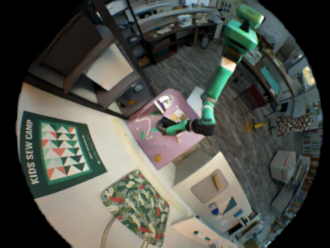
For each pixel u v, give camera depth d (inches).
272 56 35.85
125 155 22.47
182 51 76.74
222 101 67.47
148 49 60.03
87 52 9.02
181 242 9.58
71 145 8.77
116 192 10.26
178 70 74.24
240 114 64.64
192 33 74.26
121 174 16.26
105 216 6.30
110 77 19.70
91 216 4.57
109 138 20.52
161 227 10.13
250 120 62.91
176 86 72.62
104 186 10.46
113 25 6.31
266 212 39.57
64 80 9.73
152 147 34.03
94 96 23.34
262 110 61.82
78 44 5.79
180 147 33.02
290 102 53.32
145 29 48.17
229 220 25.17
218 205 27.94
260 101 37.41
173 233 11.63
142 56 65.26
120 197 10.06
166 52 73.42
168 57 77.20
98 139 16.37
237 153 61.72
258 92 35.26
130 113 37.77
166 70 75.41
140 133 35.06
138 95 38.31
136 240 5.73
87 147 12.15
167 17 42.01
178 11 34.94
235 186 28.24
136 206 10.91
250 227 20.31
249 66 38.58
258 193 51.64
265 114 60.92
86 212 4.45
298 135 44.19
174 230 12.79
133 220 8.07
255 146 59.81
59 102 8.36
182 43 78.44
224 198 28.12
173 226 13.40
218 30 60.05
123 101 38.86
